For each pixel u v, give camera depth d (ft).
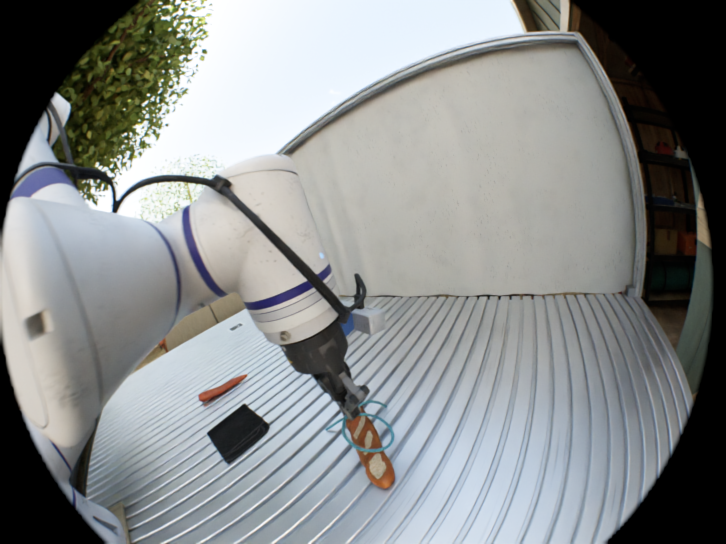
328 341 0.737
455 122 1.563
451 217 1.989
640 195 0.579
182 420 1.317
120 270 0.187
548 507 0.288
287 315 0.616
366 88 1.739
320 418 1.221
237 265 0.548
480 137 1.485
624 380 0.488
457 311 1.976
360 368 1.626
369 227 2.665
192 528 0.412
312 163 2.752
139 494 0.472
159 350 11.821
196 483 0.726
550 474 0.416
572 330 1.076
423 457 0.796
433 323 1.922
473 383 1.122
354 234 2.817
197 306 0.569
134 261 0.228
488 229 1.819
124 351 0.183
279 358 2.109
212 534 0.417
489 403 0.976
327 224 3.041
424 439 0.893
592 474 0.266
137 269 0.234
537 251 1.570
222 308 9.710
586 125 0.758
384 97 1.803
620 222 0.879
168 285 0.345
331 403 1.374
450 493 0.575
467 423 0.886
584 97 0.615
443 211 2.022
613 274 1.055
